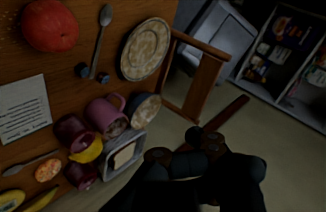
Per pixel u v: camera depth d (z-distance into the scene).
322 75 1.478
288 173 1.086
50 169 0.576
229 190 0.093
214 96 1.515
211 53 0.777
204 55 0.799
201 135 0.139
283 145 1.257
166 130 1.126
